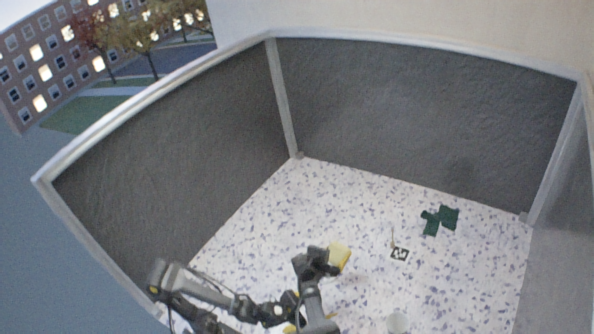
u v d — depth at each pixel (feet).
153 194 3.561
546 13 2.816
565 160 3.551
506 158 4.307
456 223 4.866
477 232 4.748
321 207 5.147
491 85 3.616
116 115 2.611
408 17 3.558
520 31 3.121
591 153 1.999
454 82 3.800
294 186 5.500
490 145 4.271
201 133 3.926
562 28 2.858
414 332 3.813
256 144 5.036
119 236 3.268
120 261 3.375
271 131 5.251
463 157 4.622
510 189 4.661
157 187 3.583
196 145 3.927
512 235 4.702
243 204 5.276
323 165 5.843
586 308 1.680
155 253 3.875
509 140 4.079
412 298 4.097
